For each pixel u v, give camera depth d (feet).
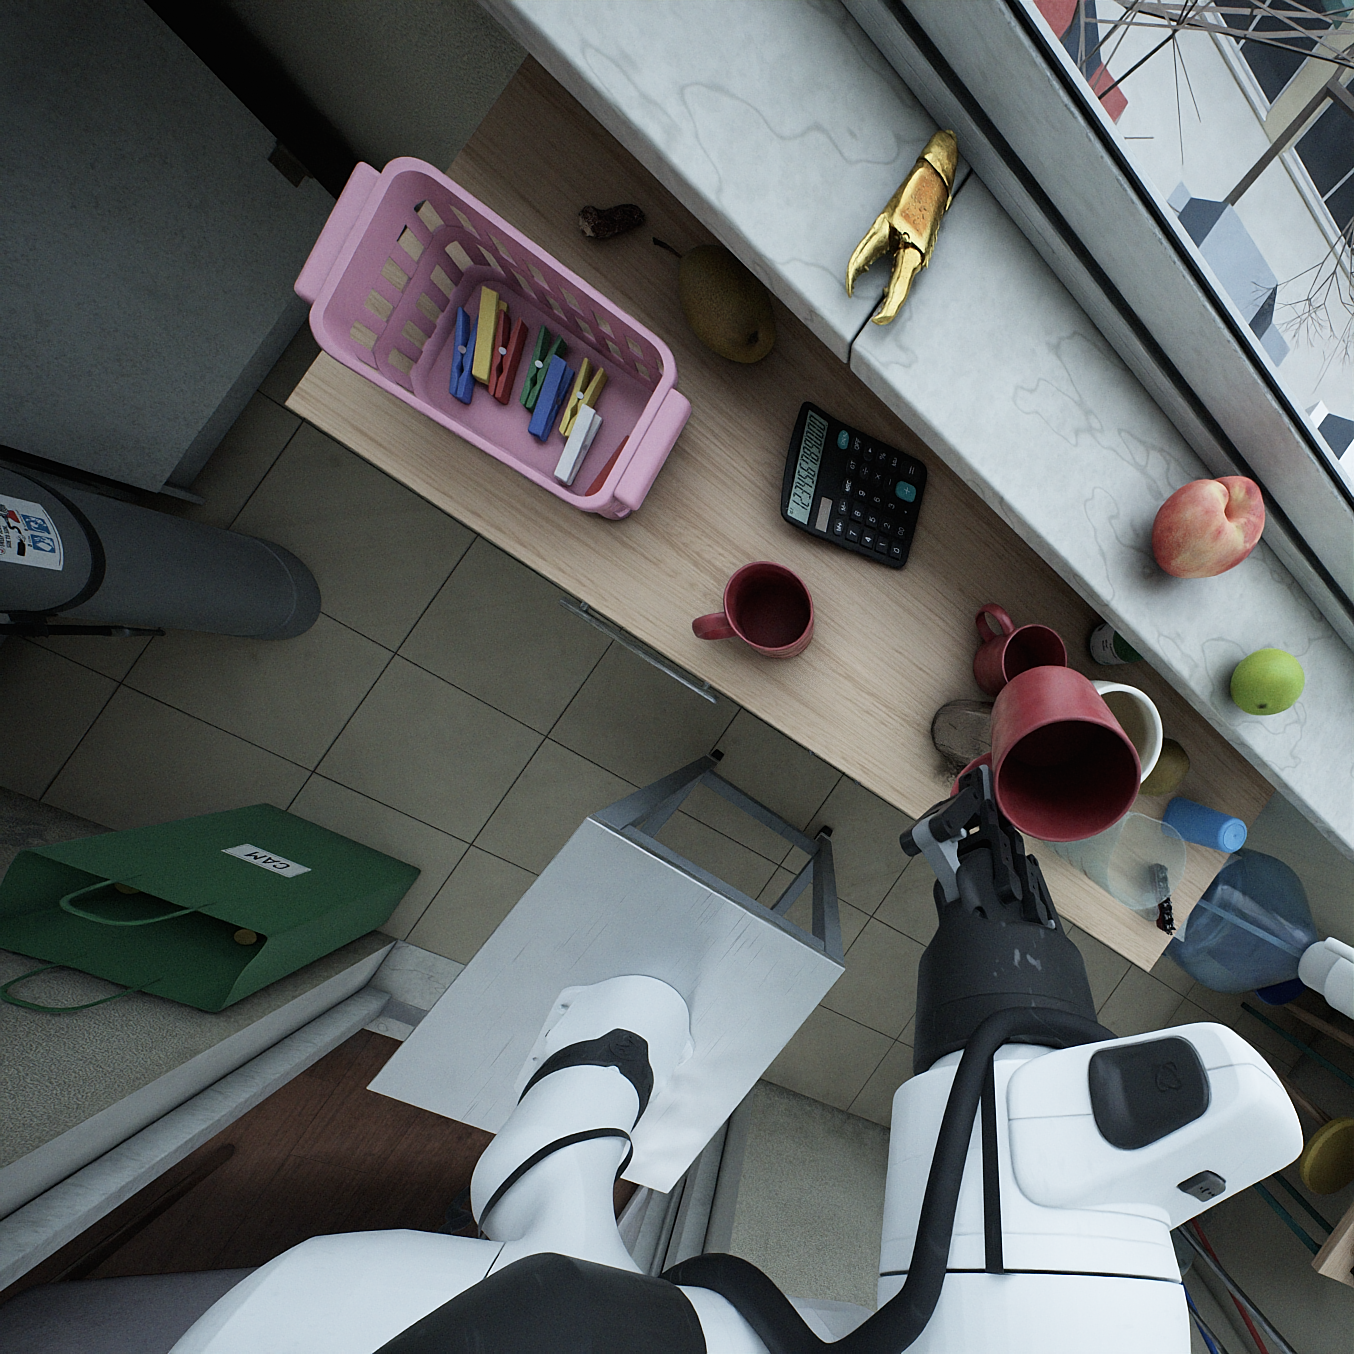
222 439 3.066
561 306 1.349
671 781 2.833
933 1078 0.489
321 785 3.517
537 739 3.816
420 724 3.604
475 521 1.465
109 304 2.319
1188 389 1.428
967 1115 0.420
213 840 2.988
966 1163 0.419
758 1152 4.115
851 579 1.778
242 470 3.115
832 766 4.476
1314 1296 5.662
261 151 2.431
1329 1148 5.178
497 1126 1.991
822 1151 4.535
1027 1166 0.398
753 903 2.220
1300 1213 6.144
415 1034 1.849
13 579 2.094
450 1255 1.040
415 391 1.348
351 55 2.031
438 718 3.625
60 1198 2.229
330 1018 3.475
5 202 1.968
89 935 2.675
